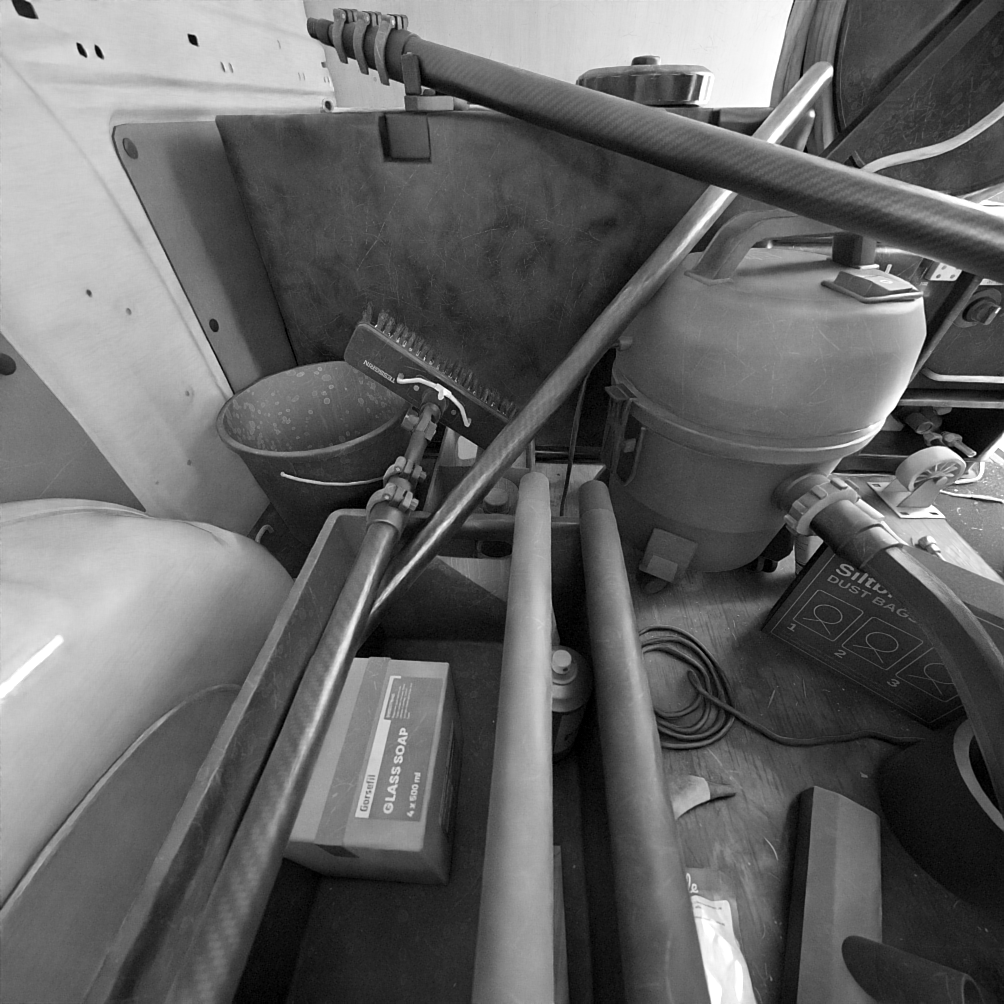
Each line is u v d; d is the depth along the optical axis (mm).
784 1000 349
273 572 575
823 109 627
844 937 353
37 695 297
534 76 472
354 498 643
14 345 444
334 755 316
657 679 557
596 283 672
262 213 644
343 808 292
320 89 1001
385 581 400
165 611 399
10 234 417
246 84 752
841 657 539
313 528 677
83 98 491
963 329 711
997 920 389
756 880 411
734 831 439
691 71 721
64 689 313
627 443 539
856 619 501
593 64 992
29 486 461
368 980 364
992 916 391
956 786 376
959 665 358
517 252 652
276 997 344
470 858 423
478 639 590
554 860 416
